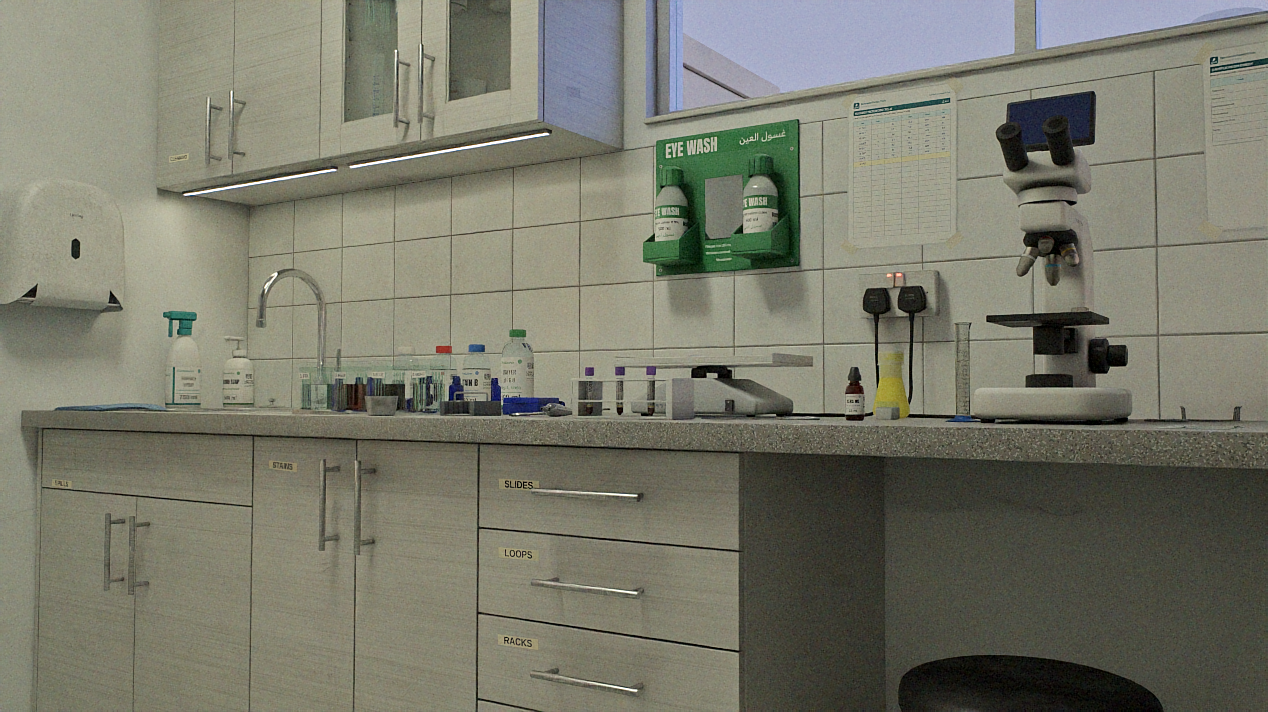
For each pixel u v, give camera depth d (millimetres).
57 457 2514
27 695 2547
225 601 2151
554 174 2483
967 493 1936
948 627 1947
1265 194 1692
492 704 1758
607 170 2400
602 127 2305
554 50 2165
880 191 2043
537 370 2493
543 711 1700
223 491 2166
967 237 1950
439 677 1825
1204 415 1730
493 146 2342
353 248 2851
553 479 1703
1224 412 1715
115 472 2380
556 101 2167
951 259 1966
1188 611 1734
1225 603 1705
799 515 1691
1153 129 1786
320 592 1997
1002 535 1899
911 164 2011
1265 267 1690
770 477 1605
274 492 2078
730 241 2214
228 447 2162
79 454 2463
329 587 1984
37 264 2463
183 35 2778
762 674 1570
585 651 1658
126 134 2785
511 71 2158
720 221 2227
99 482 2414
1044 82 1884
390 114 2351
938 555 1961
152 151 2847
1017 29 1963
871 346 2045
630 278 2356
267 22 2590
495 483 1770
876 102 2053
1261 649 1676
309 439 2027
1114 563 1797
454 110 2241
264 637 2081
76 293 2541
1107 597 1801
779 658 1619
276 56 2568
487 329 2581
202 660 2186
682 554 1568
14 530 2529
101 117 2729
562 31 2189
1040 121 1552
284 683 2045
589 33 2270
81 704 2426
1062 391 1420
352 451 1961
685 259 2206
